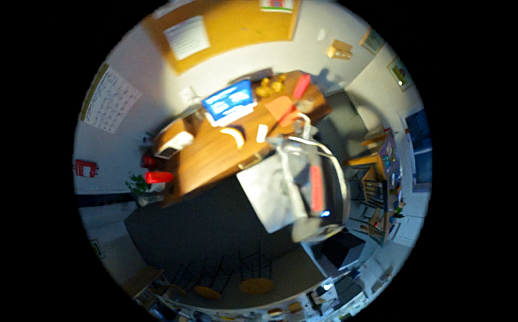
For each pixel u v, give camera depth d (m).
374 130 1.209
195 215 1.331
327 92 1.343
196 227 1.312
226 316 0.318
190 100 0.482
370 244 1.167
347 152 1.405
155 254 1.215
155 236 1.271
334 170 1.379
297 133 0.412
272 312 0.299
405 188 0.609
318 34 0.277
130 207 1.139
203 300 0.617
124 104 0.204
